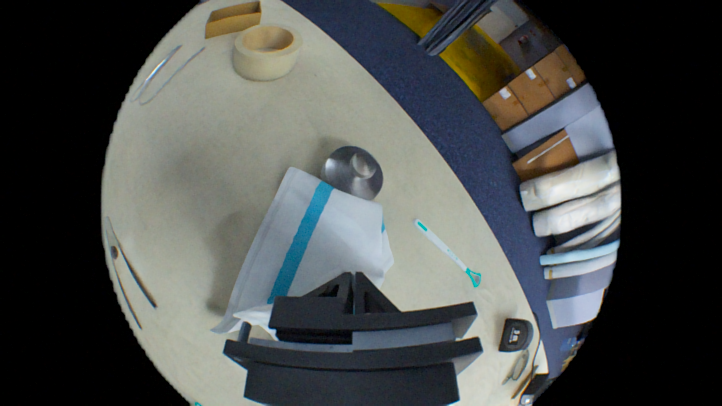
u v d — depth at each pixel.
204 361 0.164
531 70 1.482
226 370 0.172
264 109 0.273
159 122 0.203
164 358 0.133
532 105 1.724
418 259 0.305
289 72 0.297
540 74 1.428
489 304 0.343
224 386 0.162
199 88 0.238
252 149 0.254
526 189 1.840
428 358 0.067
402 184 0.327
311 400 0.057
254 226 0.234
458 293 0.319
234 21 0.252
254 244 0.228
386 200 0.309
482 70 2.607
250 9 0.286
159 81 0.205
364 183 0.271
